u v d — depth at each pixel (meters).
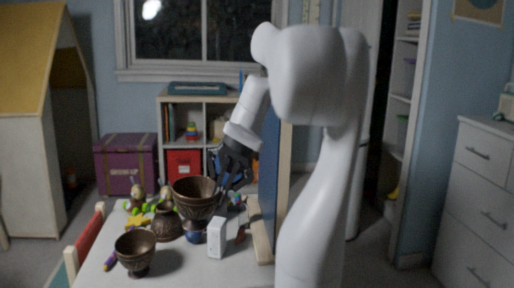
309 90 0.289
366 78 0.297
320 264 0.338
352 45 0.295
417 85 1.514
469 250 1.390
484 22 1.431
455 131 1.556
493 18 1.436
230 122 0.595
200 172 2.399
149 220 1.033
